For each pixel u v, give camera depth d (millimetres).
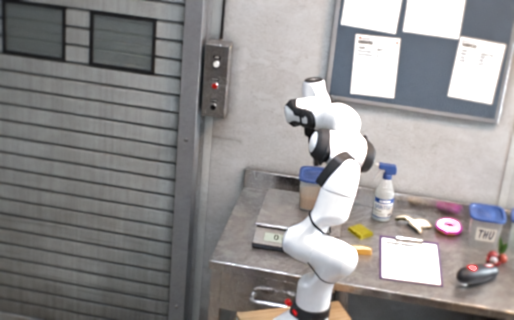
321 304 3007
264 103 3807
